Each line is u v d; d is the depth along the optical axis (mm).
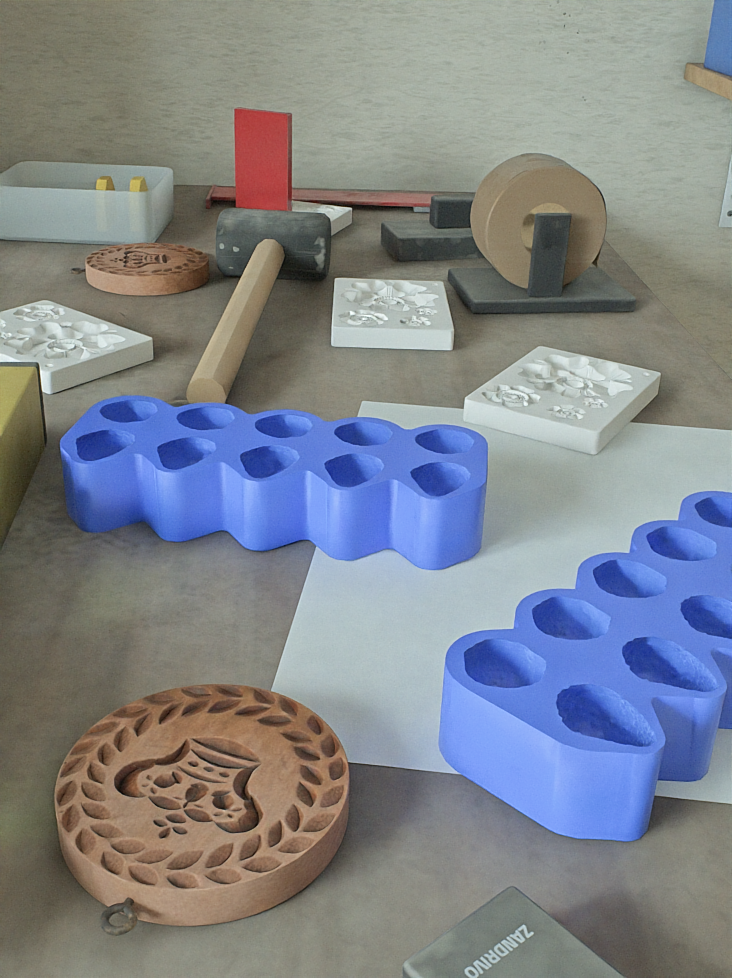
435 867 367
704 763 405
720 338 1387
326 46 1208
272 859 347
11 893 351
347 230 1087
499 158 1272
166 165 1256
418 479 552
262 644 474
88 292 887
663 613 437
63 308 803
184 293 894
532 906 326
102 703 436
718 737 430
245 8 1186
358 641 478
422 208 1161
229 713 407
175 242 1026
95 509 545
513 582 525
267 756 388
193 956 333
